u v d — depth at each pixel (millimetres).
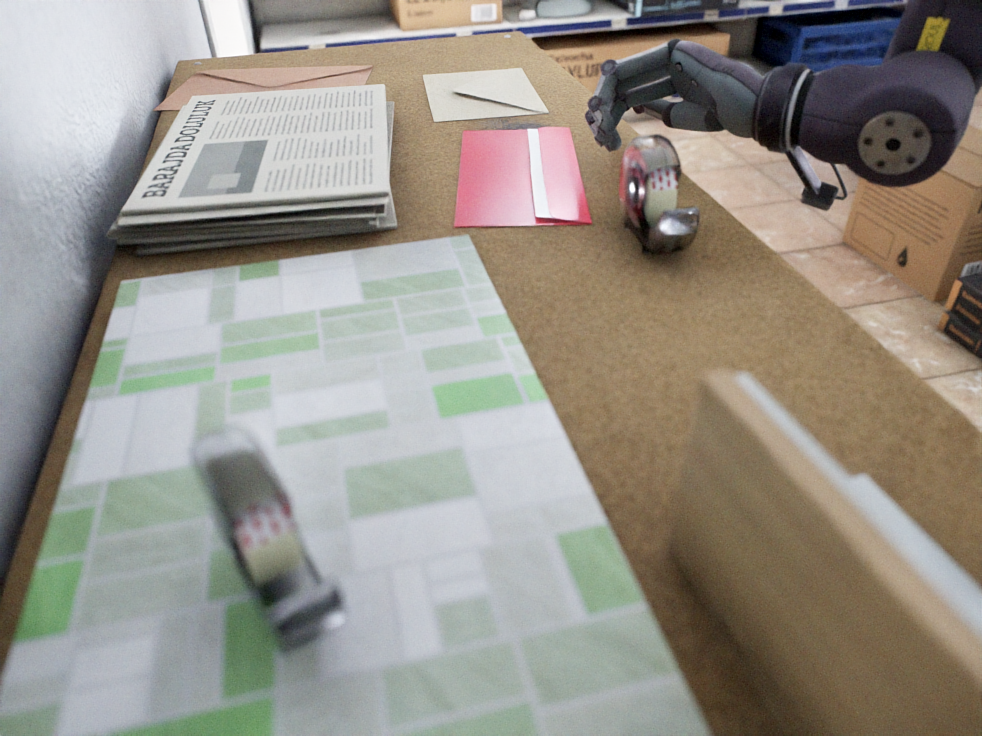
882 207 2230
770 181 2805
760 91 572
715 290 517
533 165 687
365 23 3032
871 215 2279
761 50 3557
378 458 389
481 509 359
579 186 654
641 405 421
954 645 188
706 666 294
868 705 223
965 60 539
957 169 2003
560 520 353
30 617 317
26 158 477
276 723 278
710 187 2774
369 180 594
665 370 446
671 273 536
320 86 910
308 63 996
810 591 239
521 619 311
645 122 3344
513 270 545
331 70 955
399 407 421
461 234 592
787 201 2668
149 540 349
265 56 1029
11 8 495
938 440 393
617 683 287
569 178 666
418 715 279
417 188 665
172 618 315
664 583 326
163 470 386
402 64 982
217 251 579
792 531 242
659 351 461
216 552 342
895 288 2184
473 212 620
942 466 378
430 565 334
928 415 409
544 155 707
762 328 479
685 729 272
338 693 287
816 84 550
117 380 448
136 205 567
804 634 248
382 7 3127
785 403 419
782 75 562
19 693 290
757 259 550
